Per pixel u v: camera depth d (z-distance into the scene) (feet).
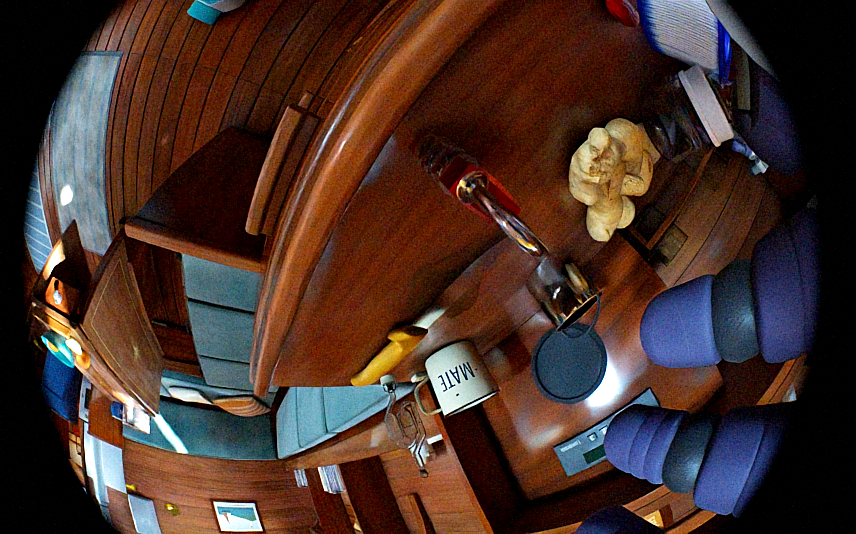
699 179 0.631
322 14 1.435
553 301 0.735
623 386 0.760
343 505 2.912
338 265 0.469
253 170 1.688
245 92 1.721
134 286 1.387
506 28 0.229
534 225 0.626
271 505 3.013
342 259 0.462
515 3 0.193
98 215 1.019
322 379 0.853
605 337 0.908
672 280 0.903
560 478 0.799
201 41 0.911
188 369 2.933
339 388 1.920
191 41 0.817
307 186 0.295
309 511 3.495
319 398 2.315
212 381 3.040
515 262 0.731
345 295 0.542
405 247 0.505
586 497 0.569
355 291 0.546
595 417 0.813
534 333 1.219
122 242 1.038
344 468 2.153
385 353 0.765
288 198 0.503
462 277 0.607
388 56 0.196
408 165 0.371
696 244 0.773
